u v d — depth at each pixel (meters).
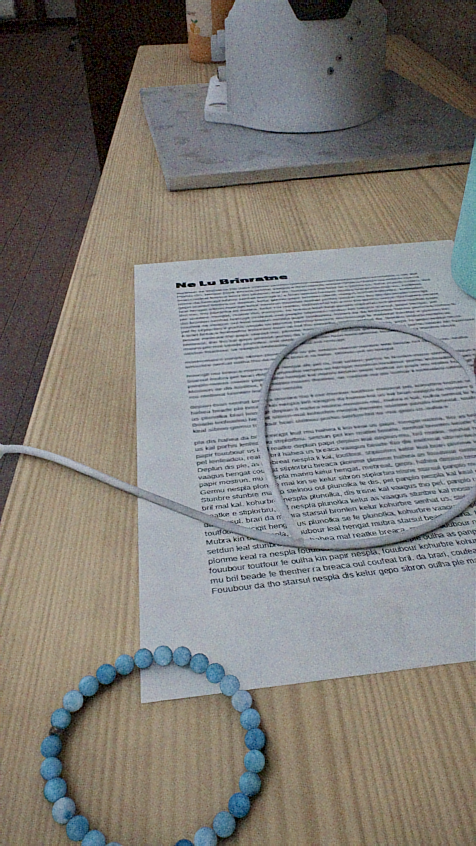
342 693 0.203
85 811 0.179
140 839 0.174
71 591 0.235
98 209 0.507
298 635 0.218
